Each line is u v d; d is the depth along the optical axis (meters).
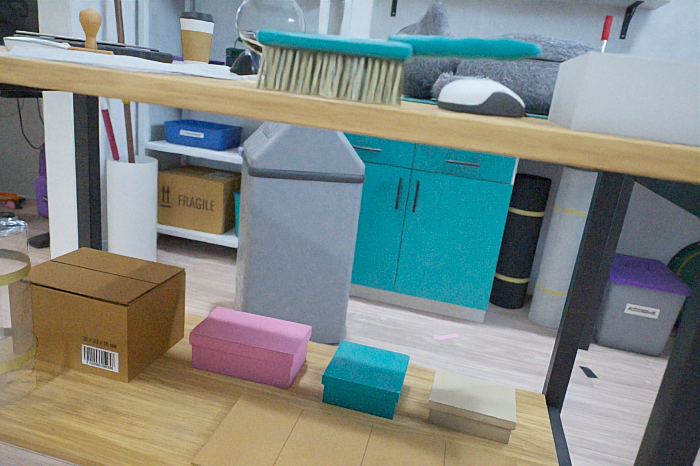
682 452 0.548
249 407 0.935
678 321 2.309
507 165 1.954
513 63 0.755
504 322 2.230
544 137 0.473
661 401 0.562
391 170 2.061
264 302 1.732
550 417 1.079
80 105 1.201
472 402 0.972
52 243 2.209
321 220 1.696
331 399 0.998
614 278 2.014
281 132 1.580
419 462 0.851
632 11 2.190
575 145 0.469
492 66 0.760
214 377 1.042
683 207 0.616
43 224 2.721
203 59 1.040
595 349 2.085
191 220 2.524
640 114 0.470
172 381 1.013
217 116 2.744
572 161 0.473
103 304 0.955
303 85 0.530
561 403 1.114
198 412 0.933
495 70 0.759
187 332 1.200
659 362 2.042
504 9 2.300
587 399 1.722
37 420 0.865
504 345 2.024
